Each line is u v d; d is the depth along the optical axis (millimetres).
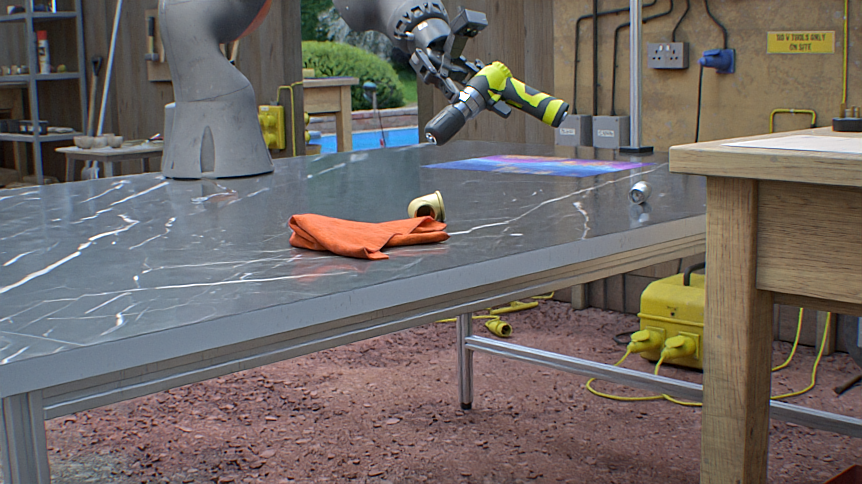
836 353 3713
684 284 3590
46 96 8209
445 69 1724
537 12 4445
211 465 2839
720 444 1536
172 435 3069
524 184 2086
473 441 2972
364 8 1811
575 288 4420
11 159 8822
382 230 1502
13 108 8365
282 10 5992
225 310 1119
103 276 1308
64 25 7858
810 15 3523
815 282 1414
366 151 2855
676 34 3897
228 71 2335
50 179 7929
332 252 1428
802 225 1416
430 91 4938
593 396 3327
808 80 3563
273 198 1976
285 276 1282
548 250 1430
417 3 1786
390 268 1314
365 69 15594
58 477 2764
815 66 3538
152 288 1233
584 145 4211
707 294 1518
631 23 2632
